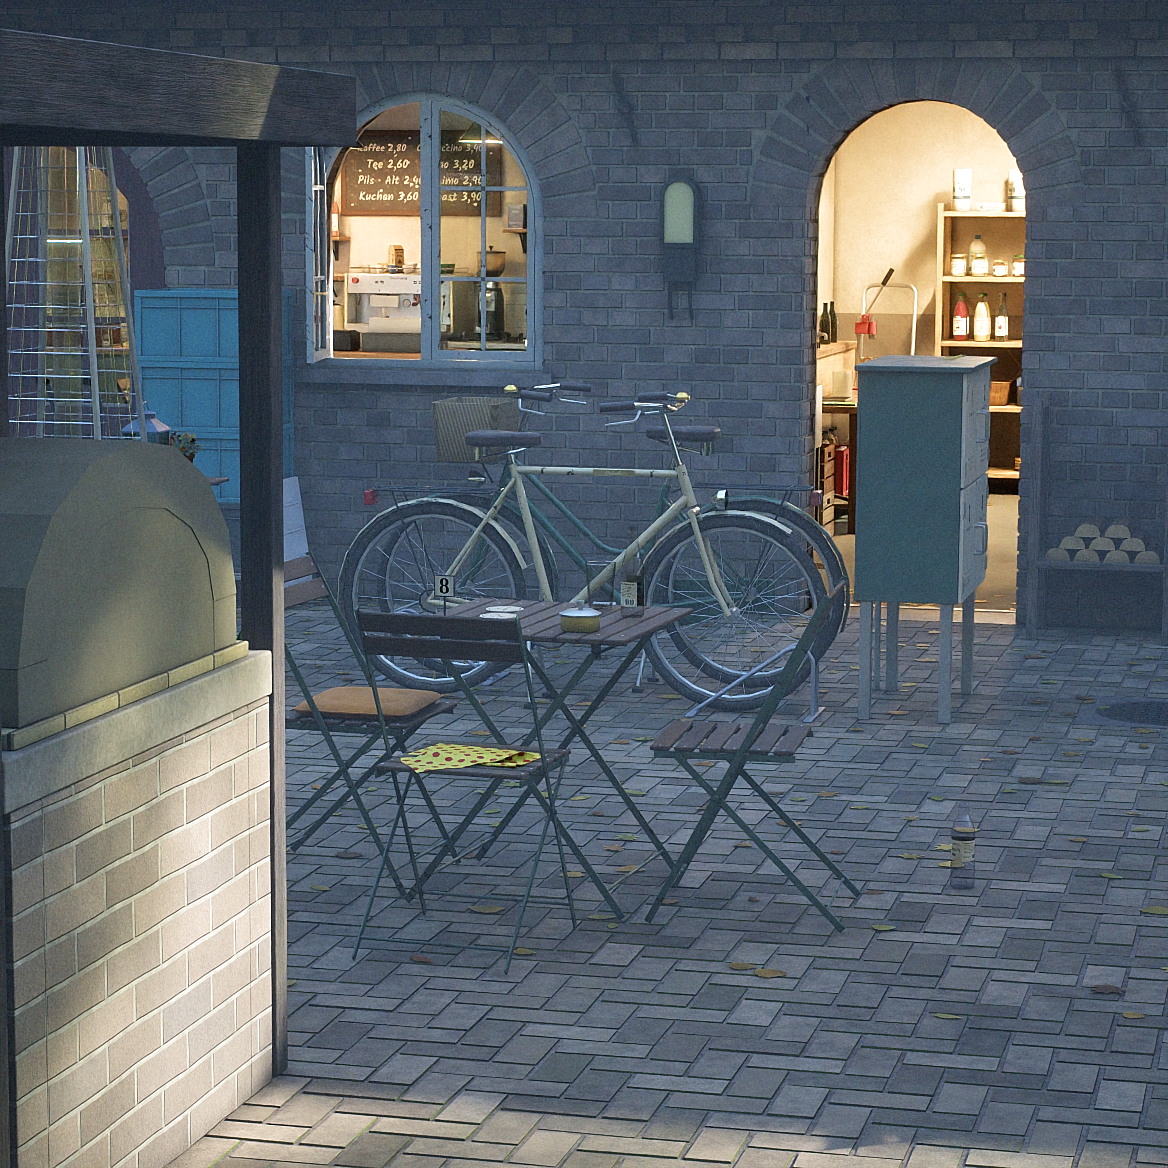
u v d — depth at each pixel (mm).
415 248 19550
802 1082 6065
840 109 12616
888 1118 5826
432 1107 5879
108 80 4876
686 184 12737
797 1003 6673
